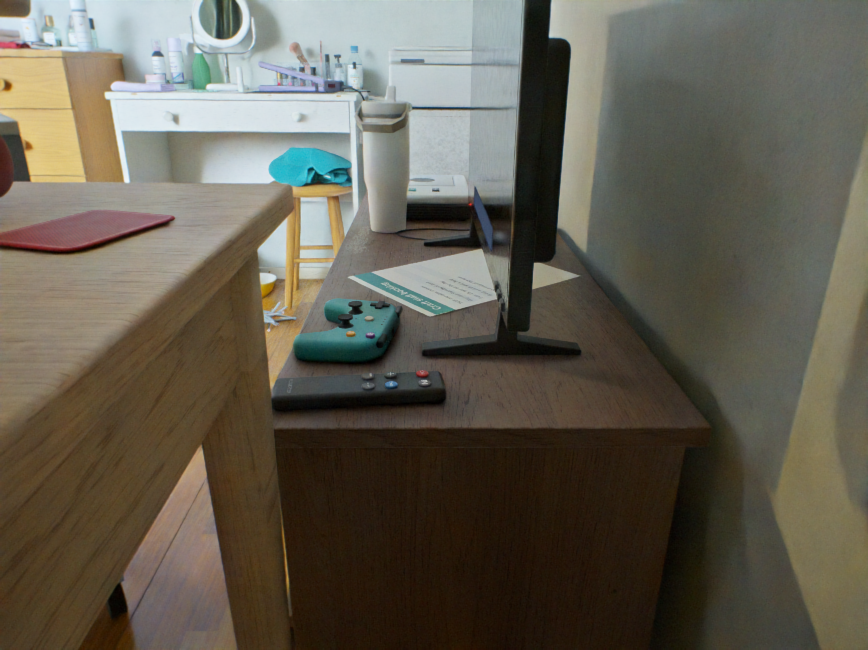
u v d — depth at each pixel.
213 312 0.393
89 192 0.428
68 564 0.234
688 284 0.701
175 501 1.283
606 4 1.022
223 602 1.043
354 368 0.680
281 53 2.322
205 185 0.457
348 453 0.583
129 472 0.282
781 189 0.518
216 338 0.399
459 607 0.655
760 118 0.551
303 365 0.685
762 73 0.548
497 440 0.576
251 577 0.525
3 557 0.198
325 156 2.141
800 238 0.492
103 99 2.172
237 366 0.444
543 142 0.663
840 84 0.445
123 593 0.990
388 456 0.585
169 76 2.344
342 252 1.105
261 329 0.478
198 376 0.368
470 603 0.653
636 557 0.635
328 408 0.600
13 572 0.203
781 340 0.518
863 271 0.421
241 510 0.499
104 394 0.195
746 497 0.574
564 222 1.329
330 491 0.598
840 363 0.444
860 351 0.424
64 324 0.210
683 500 0.714
